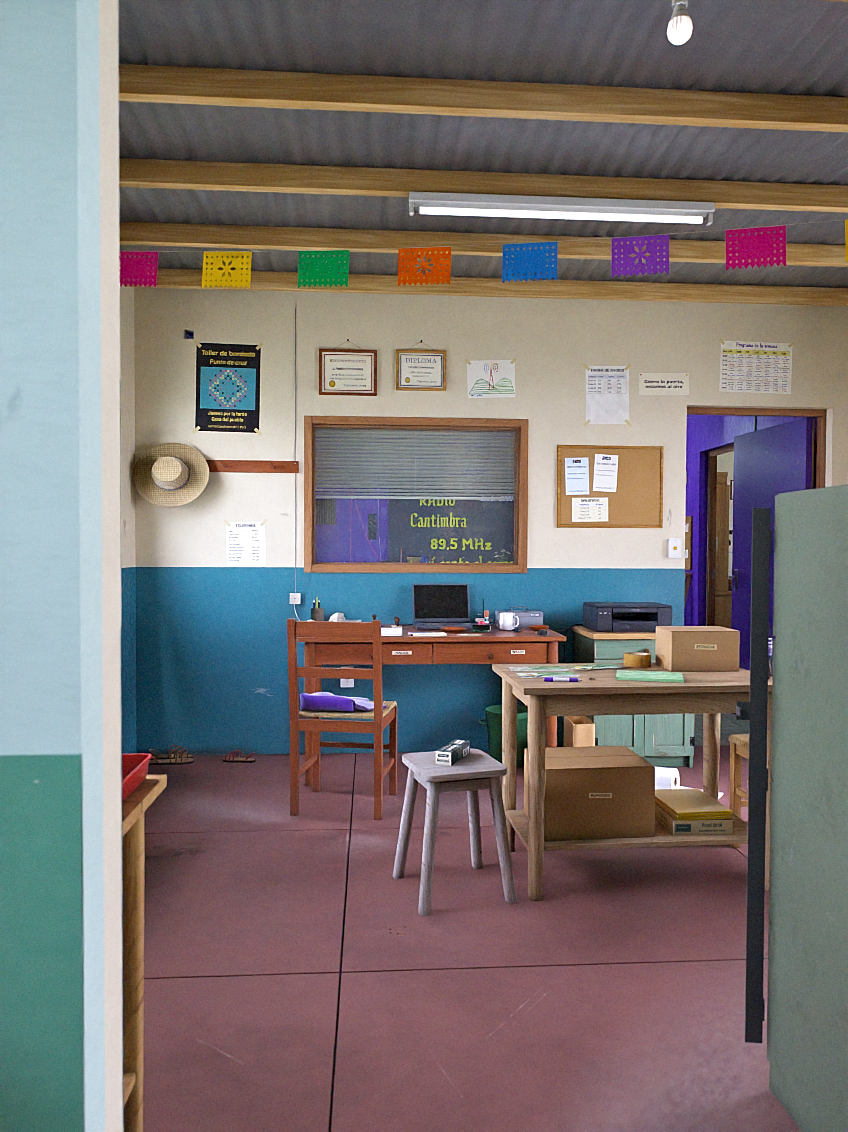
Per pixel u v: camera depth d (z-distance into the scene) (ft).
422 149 10.020
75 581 3.005
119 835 3.489
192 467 14.915
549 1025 6.608
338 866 9.899
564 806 9.256
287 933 8.168
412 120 9.411
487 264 14.078
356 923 8.393
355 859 10.125
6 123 2.947
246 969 7.465
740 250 9.299
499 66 8.288
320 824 11.406
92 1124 3.158
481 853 9.833
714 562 23.211
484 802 12.435
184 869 9.784
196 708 15.188
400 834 9.512
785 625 5.635
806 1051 5.349
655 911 8.705
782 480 17.238
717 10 7.454
